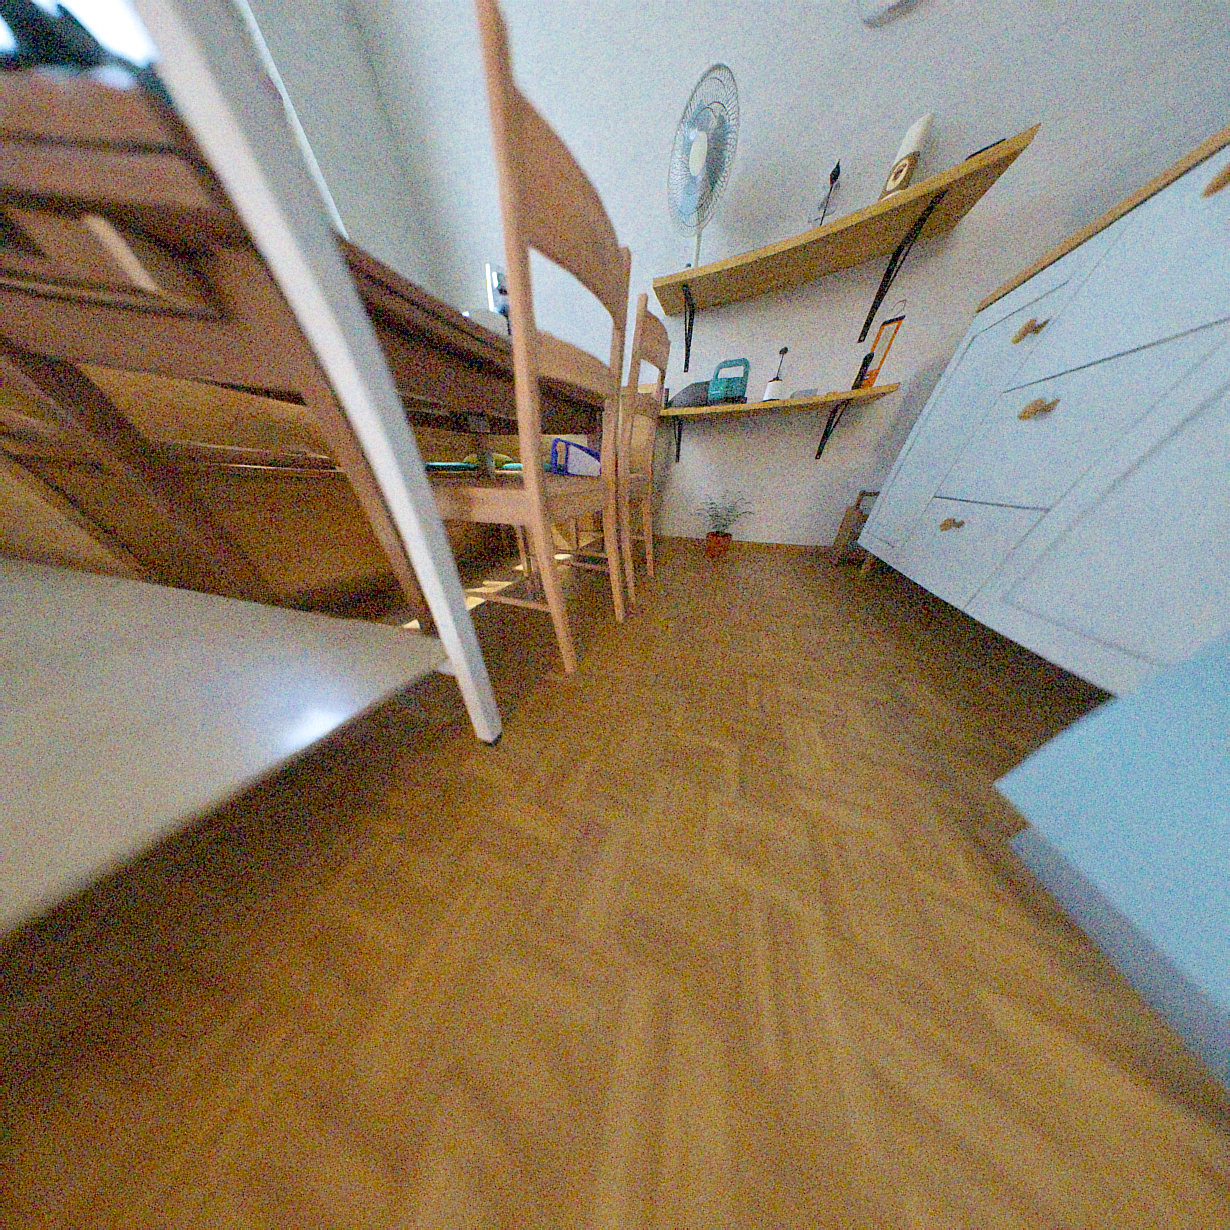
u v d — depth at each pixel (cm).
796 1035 33.1
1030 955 39.7
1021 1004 36.9
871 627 103.6
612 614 112.6
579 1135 29.5
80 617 60.4
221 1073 33.9
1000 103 117.4
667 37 130.1
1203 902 31.8
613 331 69.2
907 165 118.8
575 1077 31.1
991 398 91.3
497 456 184.9
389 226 163.6
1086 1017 37.2
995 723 68.0
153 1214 30.4
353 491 119.2
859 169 125.7
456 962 36.6
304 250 28.4
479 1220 27.9
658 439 178.9
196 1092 33.5
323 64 147.8
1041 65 114.9
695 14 127.2
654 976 35.2
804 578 146.2
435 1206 28.4
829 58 121.8
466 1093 31.0
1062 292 84.8
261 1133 31.5
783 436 159.4
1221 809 31.2
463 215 167.8
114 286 51.3
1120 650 55.0
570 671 80.1
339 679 44.3
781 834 47.0
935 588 89.5
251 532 99.5
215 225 42.6
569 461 111.9
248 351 53.9
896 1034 34.0
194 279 50.6
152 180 40.8
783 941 37.8
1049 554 66.8
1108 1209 30.7
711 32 127.0
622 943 37.1
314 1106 31.8
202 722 38.3
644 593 130.4
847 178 126.8
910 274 130.0
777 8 122.4
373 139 159.7
